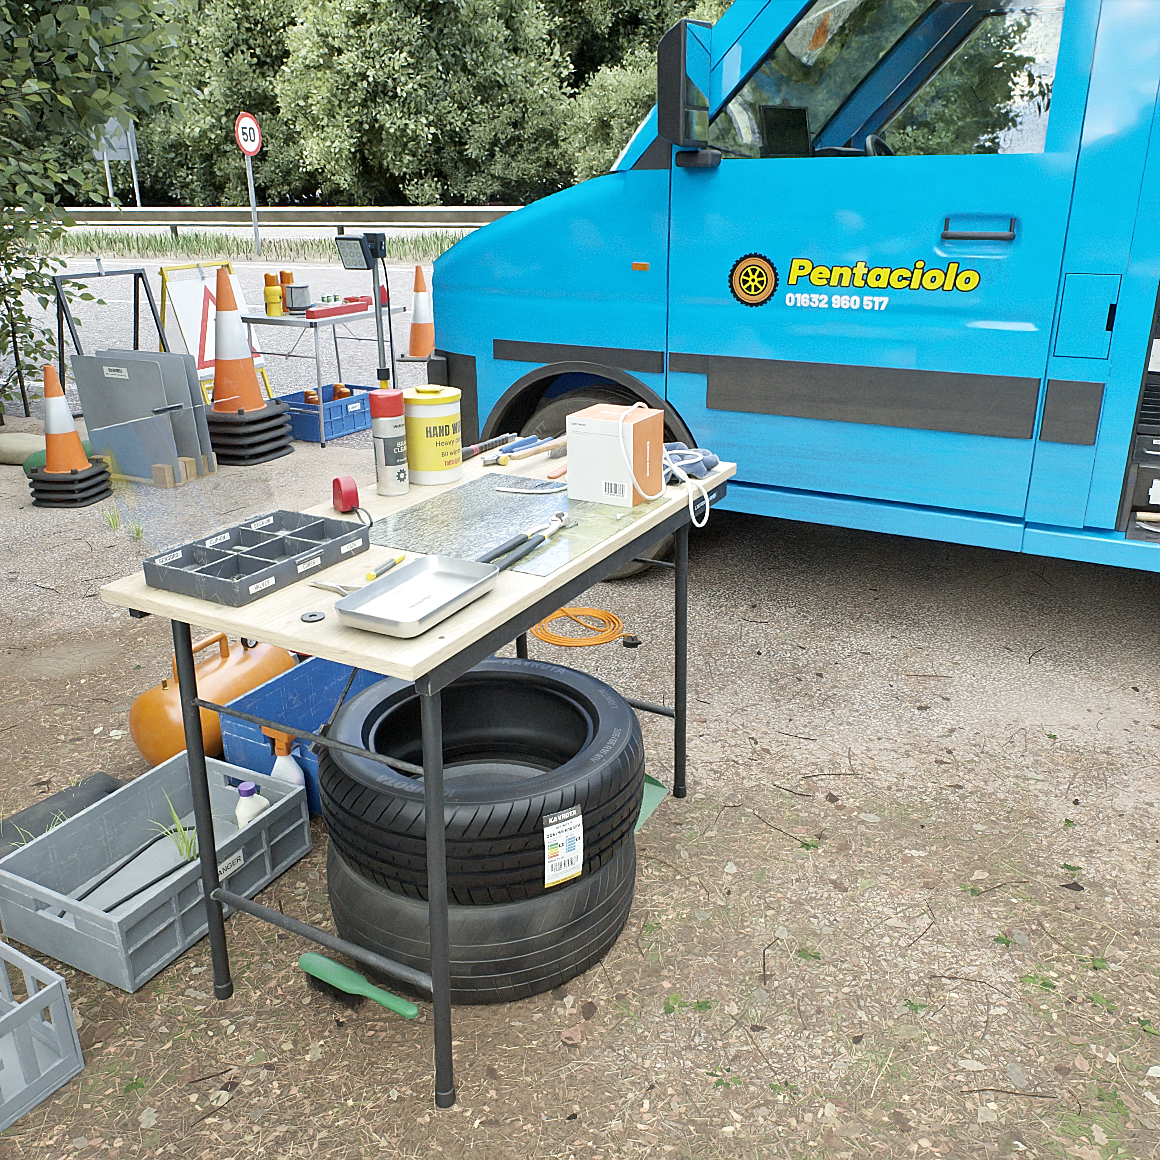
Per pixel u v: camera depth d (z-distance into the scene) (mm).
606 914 1951
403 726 2283
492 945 1831
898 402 3084
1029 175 2747
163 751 2537
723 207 3165
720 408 3364
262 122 33224
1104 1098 1693
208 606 1530
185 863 2276
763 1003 1897
